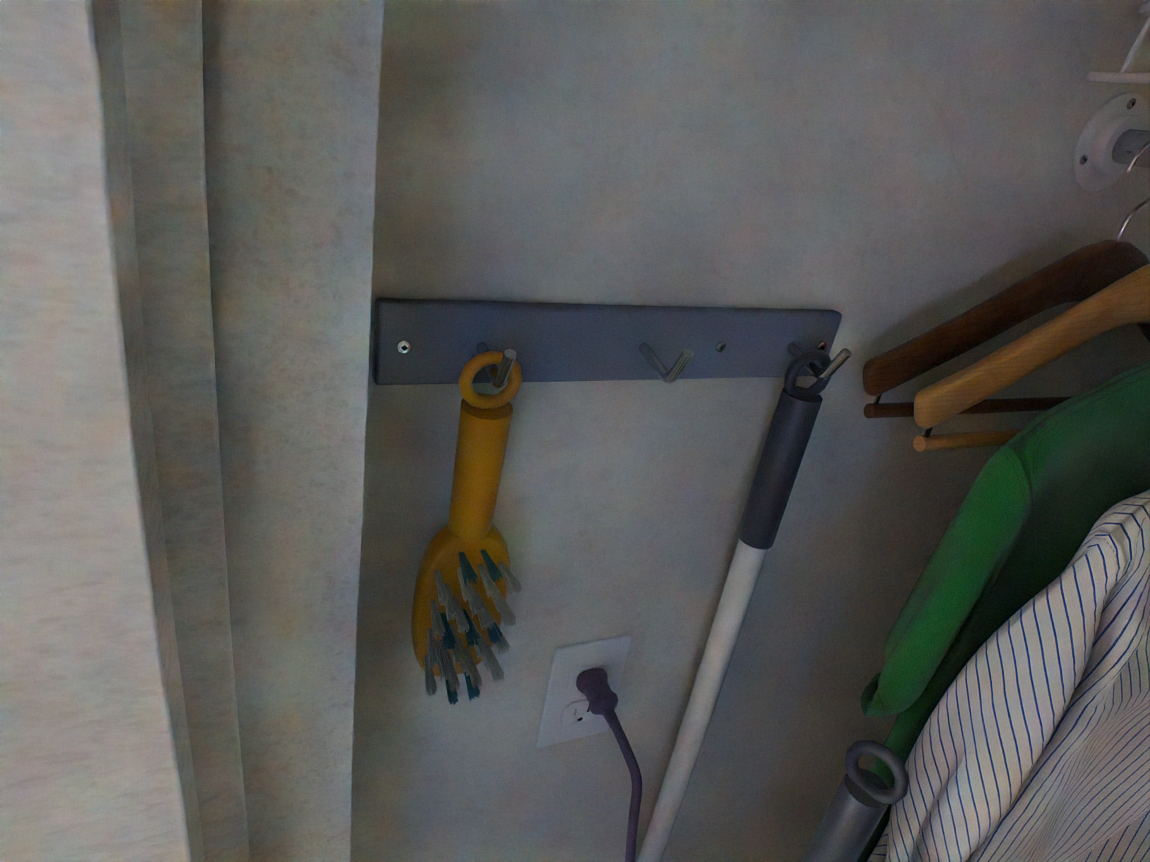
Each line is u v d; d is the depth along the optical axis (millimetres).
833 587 694
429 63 354
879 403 541
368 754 558
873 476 639
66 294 152
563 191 410
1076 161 551
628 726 671
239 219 252
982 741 424
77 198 145
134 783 218
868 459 625
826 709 798
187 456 243
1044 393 682
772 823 881
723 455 557
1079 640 381
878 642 774
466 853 668
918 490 674
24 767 202
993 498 431
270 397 285
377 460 444
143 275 213
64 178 142
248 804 381
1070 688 392
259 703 352
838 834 424
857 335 551
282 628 337
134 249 173
